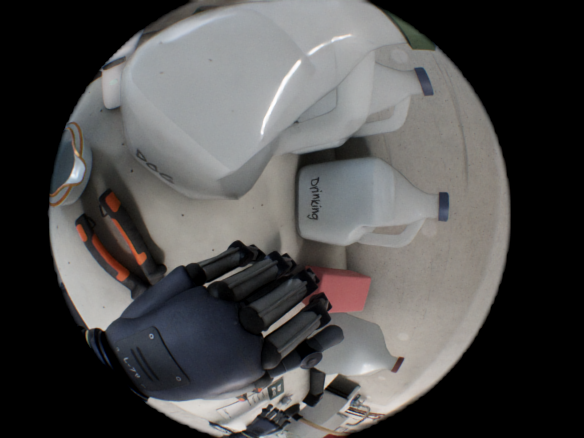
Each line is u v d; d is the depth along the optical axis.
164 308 0.072
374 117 0.346
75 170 0.077
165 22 0.427
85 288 0.113
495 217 0.174
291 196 0.338
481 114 0.130
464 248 0.260
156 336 0.059
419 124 0.276
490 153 0.152
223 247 0.253
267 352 0.073
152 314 0.069
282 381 0.363
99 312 0.122
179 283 0.083
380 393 0.552
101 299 0.129
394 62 0.246
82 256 0.116
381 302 0.477
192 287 0.087
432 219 0.318
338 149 0.446
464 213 0.251
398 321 0.439
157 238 0.190
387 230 0.414
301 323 0.095
